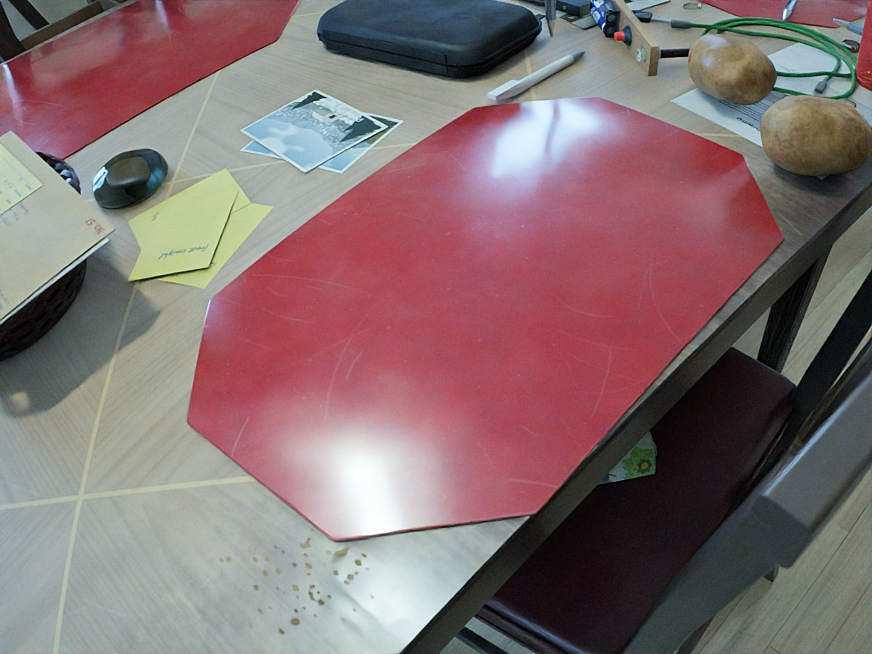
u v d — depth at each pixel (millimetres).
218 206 507
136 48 643
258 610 372
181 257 482
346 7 599
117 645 361
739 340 1426
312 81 595
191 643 364
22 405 429
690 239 493
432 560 388
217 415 421
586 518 729
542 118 556
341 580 382
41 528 389
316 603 376
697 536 732
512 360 441
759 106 582
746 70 515
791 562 258
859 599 1213
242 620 370
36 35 1170
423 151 534
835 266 1535
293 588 378
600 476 450
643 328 455
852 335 684
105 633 364
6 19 1186
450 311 458
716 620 1182
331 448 412
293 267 476
